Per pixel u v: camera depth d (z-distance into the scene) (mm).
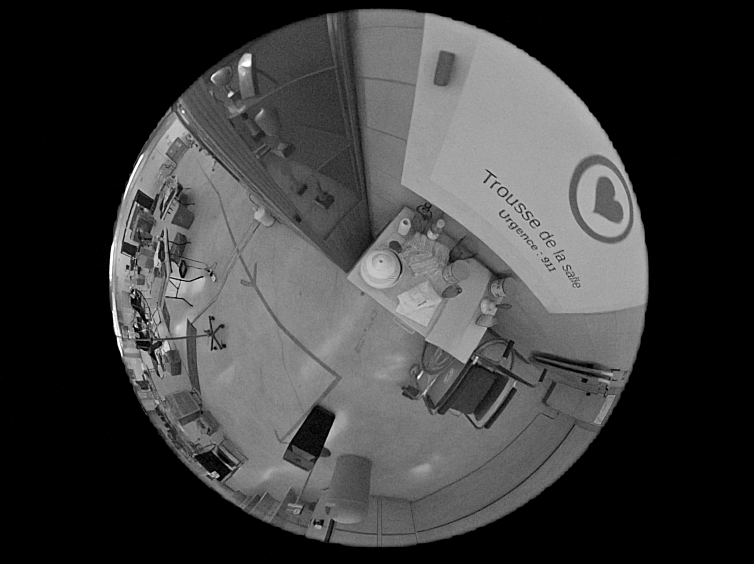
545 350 773
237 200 1748
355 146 492
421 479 1060
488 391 860
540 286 277
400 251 654
